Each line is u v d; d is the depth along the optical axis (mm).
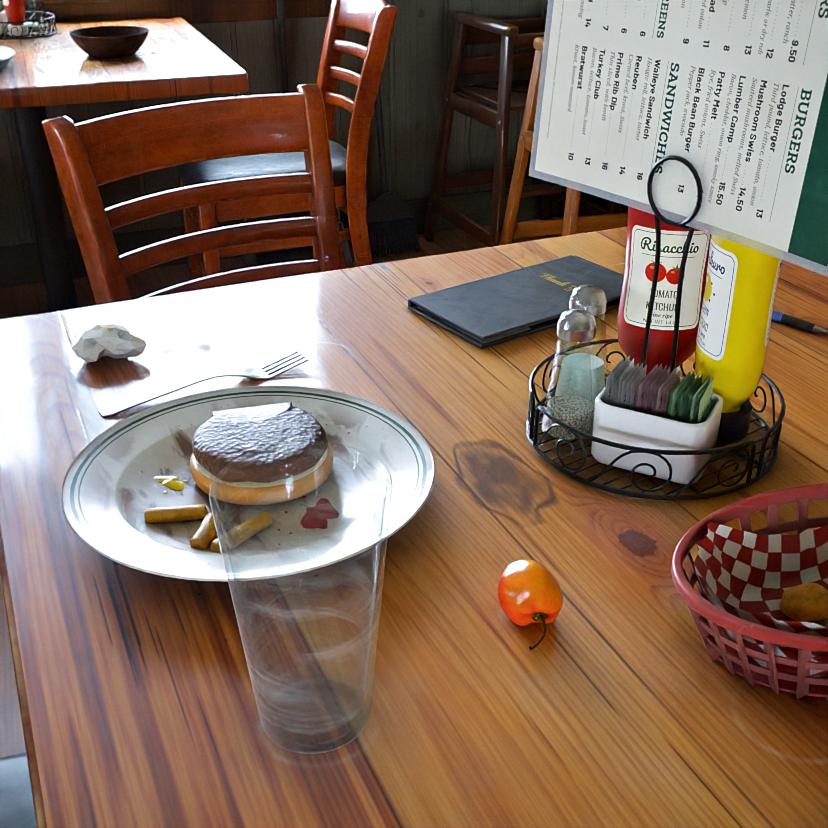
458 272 1193
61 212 2669
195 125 1593
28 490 790
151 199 1560
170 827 518
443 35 3375
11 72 2254
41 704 592
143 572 700
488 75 3489
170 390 917
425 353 1002
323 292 1140
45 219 2643
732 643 585
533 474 809
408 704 592
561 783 542
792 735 571
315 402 869
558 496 782
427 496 736
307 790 538
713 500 777
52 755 559
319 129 1648
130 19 2946
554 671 616
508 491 788
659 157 771
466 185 3524
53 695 599
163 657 627
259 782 543
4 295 3153
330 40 2838
